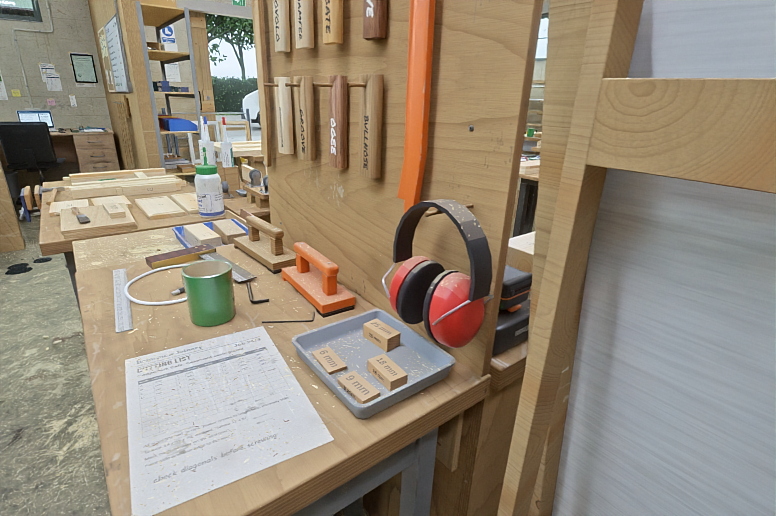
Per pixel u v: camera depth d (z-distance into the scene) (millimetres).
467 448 791
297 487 431
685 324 410
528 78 464
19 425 1575
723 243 359
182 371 598
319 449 475
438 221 615
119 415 513
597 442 561
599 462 571
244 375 595
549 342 423
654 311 431
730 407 404
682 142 297
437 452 769
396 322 695
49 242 1214
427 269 562
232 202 1721
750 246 344
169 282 874
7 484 1337
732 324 376
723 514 450
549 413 485
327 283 770
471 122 530
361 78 645
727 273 365
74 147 5202
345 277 875
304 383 584
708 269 376
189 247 1115
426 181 619
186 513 396
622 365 486
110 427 494
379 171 685
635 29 339
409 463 658
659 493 509
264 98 965
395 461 631
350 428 507
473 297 493
